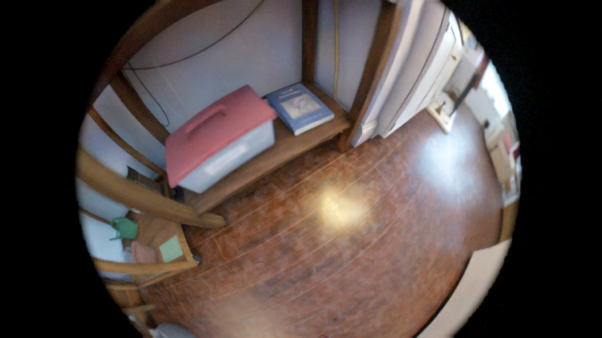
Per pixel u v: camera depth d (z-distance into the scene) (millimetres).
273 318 380
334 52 416
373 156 644
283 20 302
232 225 533
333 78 526
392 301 377
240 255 488
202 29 194
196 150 282
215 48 283
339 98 579
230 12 191
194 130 306
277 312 394
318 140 438
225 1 142
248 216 548
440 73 319
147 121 247
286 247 505
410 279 409
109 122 128
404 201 558
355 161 634
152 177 467
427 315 265
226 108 328
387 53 208
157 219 403
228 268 463
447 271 369
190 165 268
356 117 431
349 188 588
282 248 503
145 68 144
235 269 464
